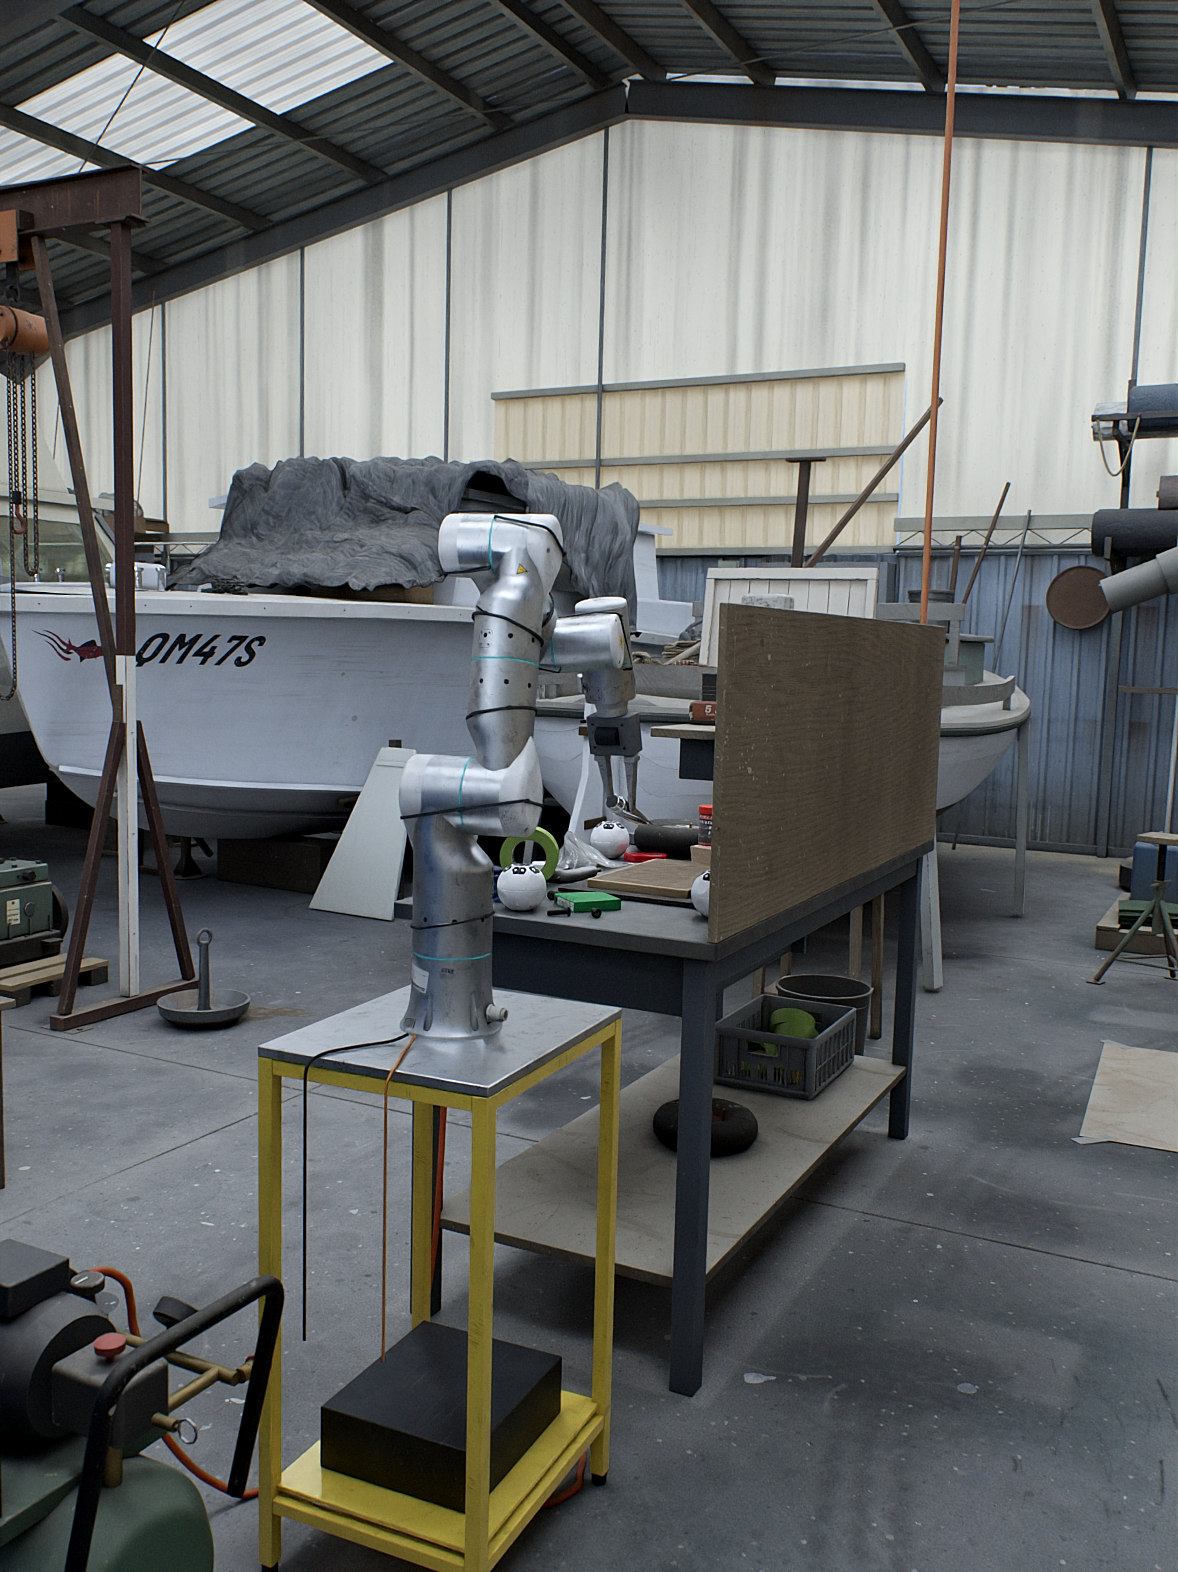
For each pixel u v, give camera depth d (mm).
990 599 10246
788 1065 3686
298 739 6962
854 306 10556
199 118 10953
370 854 7085
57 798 10119
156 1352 1408
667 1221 2868
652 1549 2161
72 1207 3393
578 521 8201
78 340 14355
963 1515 2267
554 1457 2151
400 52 10229
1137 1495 2334
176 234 13028
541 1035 2076
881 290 10453
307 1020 5118
